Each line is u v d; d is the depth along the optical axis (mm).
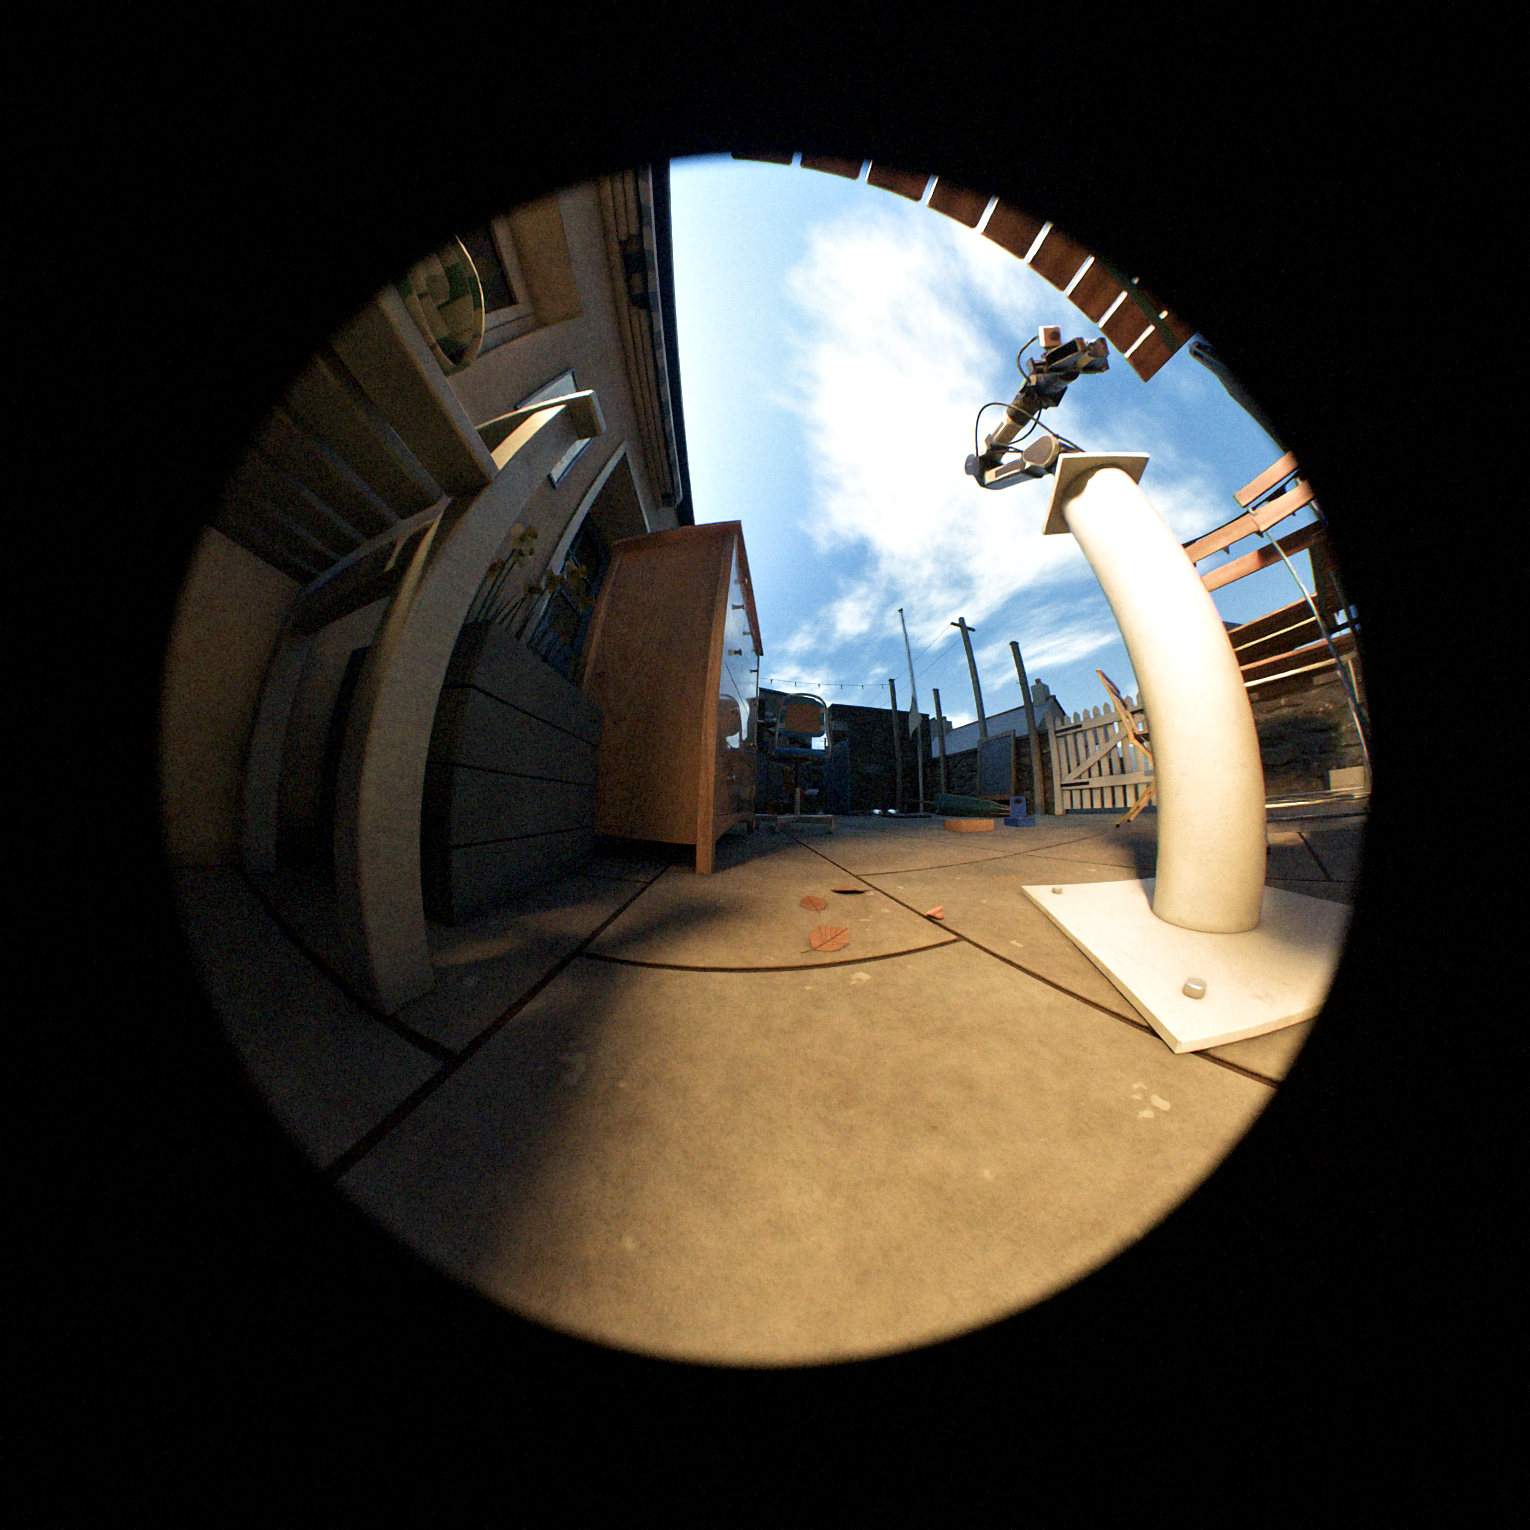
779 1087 102
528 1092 66
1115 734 1389
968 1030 123
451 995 104
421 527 116
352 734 80
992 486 396
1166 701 146
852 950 271
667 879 537
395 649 93
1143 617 156
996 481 368
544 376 313
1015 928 253
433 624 119
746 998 191
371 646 89
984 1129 51
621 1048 119
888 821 2466
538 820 378
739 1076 110
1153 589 133
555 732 424
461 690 227
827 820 1527
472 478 104
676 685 710
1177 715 133
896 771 4302
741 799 1068
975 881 474
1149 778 1086
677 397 1041
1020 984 153
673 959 244
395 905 90
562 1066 91
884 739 4459
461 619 144
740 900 444
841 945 282
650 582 781
